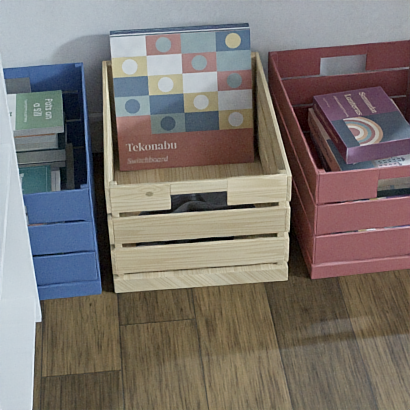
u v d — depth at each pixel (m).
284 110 2.265
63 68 2.367
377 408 1.877
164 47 2.334
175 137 2.406
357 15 2.422
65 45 2.386
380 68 2.461
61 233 2.027
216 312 2.086
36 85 2.385
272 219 2.058
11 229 1.926
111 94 2.402
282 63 2.414
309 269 2.165
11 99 2.340
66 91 2.458
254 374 1.948
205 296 2.125
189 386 1.926
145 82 2.357
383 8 2.419
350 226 2.090
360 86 2.483
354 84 2.477
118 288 2.129
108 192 1.981
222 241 2.087
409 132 2.278
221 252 2.097
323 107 2.366
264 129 2.307
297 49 2.400
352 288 2.137
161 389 1.922
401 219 2.098
